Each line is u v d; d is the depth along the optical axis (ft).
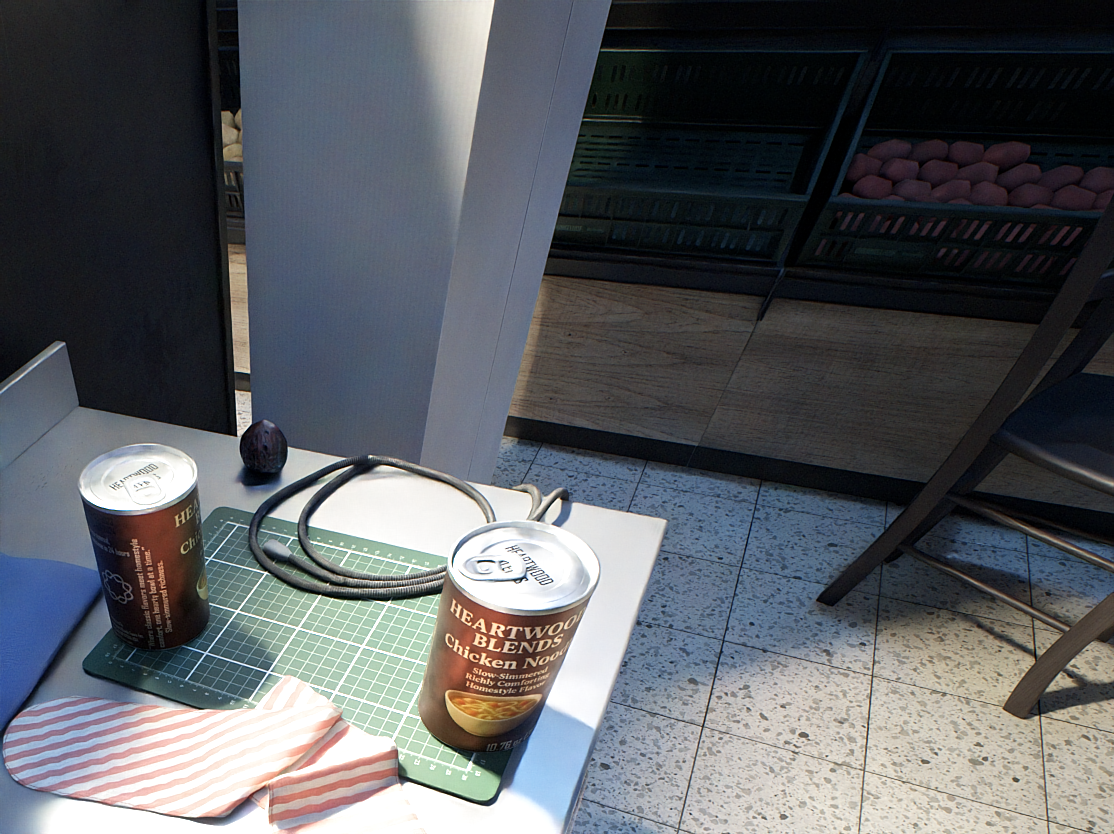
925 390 5.649
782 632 5.658
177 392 3.194
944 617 5.610
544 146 3.398
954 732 5.007
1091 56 4.699
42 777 1.568
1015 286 4.911
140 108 2.424
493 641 1.265
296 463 2.188
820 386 5.919
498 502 2.000
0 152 2.032
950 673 5.299
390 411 3.345
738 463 6.736
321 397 3.445
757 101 5.550
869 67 5.310
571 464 7.132
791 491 6.623
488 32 2.304
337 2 2.411
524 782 1.470
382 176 2.705
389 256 2.887
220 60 6.790
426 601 1.780
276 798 1.409
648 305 6.034
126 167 2.463
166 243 2.780
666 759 5.072
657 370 6.340
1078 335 4.633
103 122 2.310
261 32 2.556
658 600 5.967
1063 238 4.635
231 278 7.400
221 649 1.743
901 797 4.754
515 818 1.424
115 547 1.528
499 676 1.321
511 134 2.885
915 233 4.913
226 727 1.572
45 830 1.498
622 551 1.844
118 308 2.675
